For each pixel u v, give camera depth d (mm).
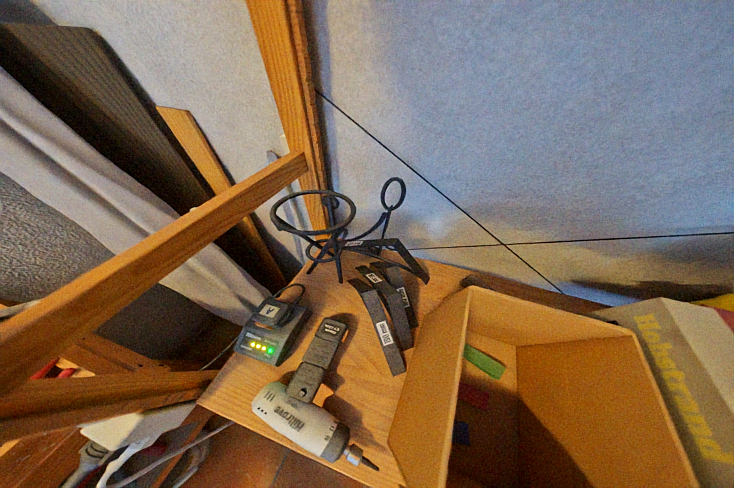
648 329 224
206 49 318
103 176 407
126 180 439
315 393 307
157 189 553
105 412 203
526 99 251
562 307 452
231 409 319
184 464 729
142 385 247
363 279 487
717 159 243
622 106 231
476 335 400
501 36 216
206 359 1079
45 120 349
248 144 459
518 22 205
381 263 474
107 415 206
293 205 610
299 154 354
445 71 253
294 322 361
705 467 159
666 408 190
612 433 207
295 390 305
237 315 746
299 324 372
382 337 350
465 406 325
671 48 190
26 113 335
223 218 265
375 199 481
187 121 438
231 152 498
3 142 332
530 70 230
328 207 345
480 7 205
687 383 184
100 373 329
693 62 193
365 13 233
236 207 276
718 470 154
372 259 529
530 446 279
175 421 304
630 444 192
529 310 258
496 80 246
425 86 272
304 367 326
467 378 351
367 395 335
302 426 272
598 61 210
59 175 377
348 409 323
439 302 452
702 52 187
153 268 211
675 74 202
